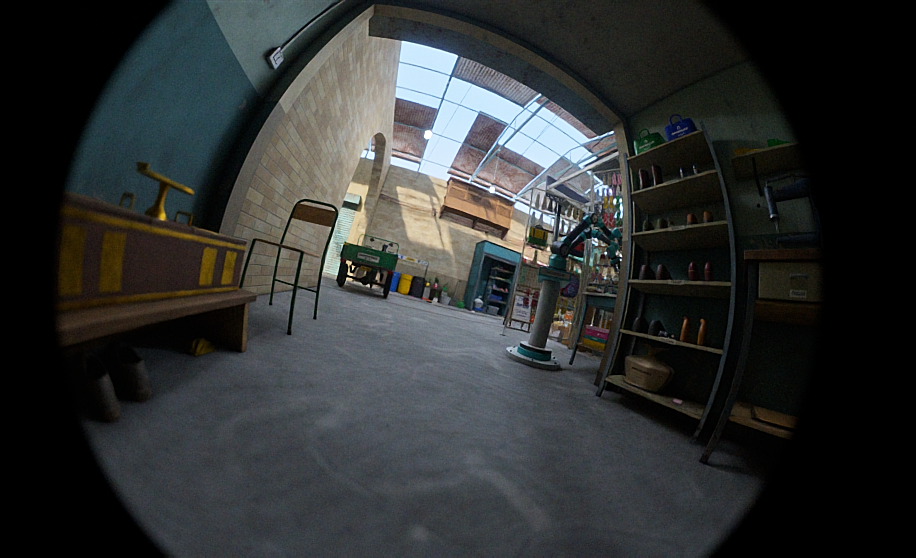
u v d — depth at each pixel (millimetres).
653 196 939
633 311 1206
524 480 383
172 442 115
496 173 7121
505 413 769
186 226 303
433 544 190
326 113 1524
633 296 1200
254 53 364
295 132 1217
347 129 2197
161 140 198
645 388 772
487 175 7339
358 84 1807
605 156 2662
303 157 1515
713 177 436
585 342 1811
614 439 541
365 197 6769
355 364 917
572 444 545
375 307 2739
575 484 342
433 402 766
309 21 481
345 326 1481
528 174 6732
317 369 743
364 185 6743
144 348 222
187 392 257
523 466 442
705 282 522
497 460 469
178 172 346
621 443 504
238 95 455
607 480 326
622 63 731
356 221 6731
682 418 557
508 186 7646
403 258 7087
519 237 8089
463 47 1146
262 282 1455
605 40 620
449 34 1025
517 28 873
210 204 602
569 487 335
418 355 1311
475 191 7215
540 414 783
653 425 587
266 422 357
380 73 2214
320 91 1223
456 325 2998
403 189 7050
